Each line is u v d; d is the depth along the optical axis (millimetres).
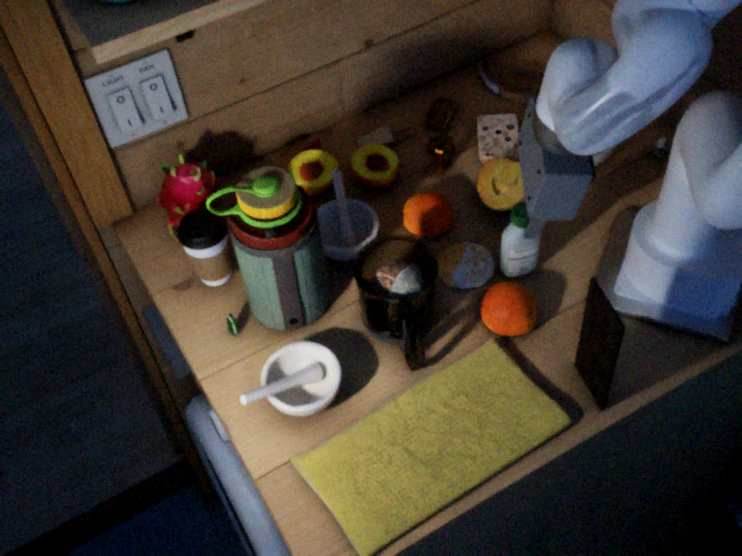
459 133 1431
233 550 1980
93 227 1347
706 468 1499
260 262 1099
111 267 1418
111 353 2325
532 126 1075
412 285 1133
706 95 1025
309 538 1035
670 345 1166
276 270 1105
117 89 1210
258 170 1091
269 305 1167
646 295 1196
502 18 1505
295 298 1153
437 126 1432
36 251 2554
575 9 1500
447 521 1038
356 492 1054
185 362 1373
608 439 1168
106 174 1282
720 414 1340
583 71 942
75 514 2061
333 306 1235
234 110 1340
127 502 2063
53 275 2496
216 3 1005
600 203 1322
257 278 1128
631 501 1408
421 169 1388
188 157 1355
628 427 1176
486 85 1497
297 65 1346
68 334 2370
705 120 1000
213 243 1188
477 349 1164
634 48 880
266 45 1293
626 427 1172
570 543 1390
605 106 906
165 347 1393
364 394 1146
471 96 1483
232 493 1337
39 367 2312
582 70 943
